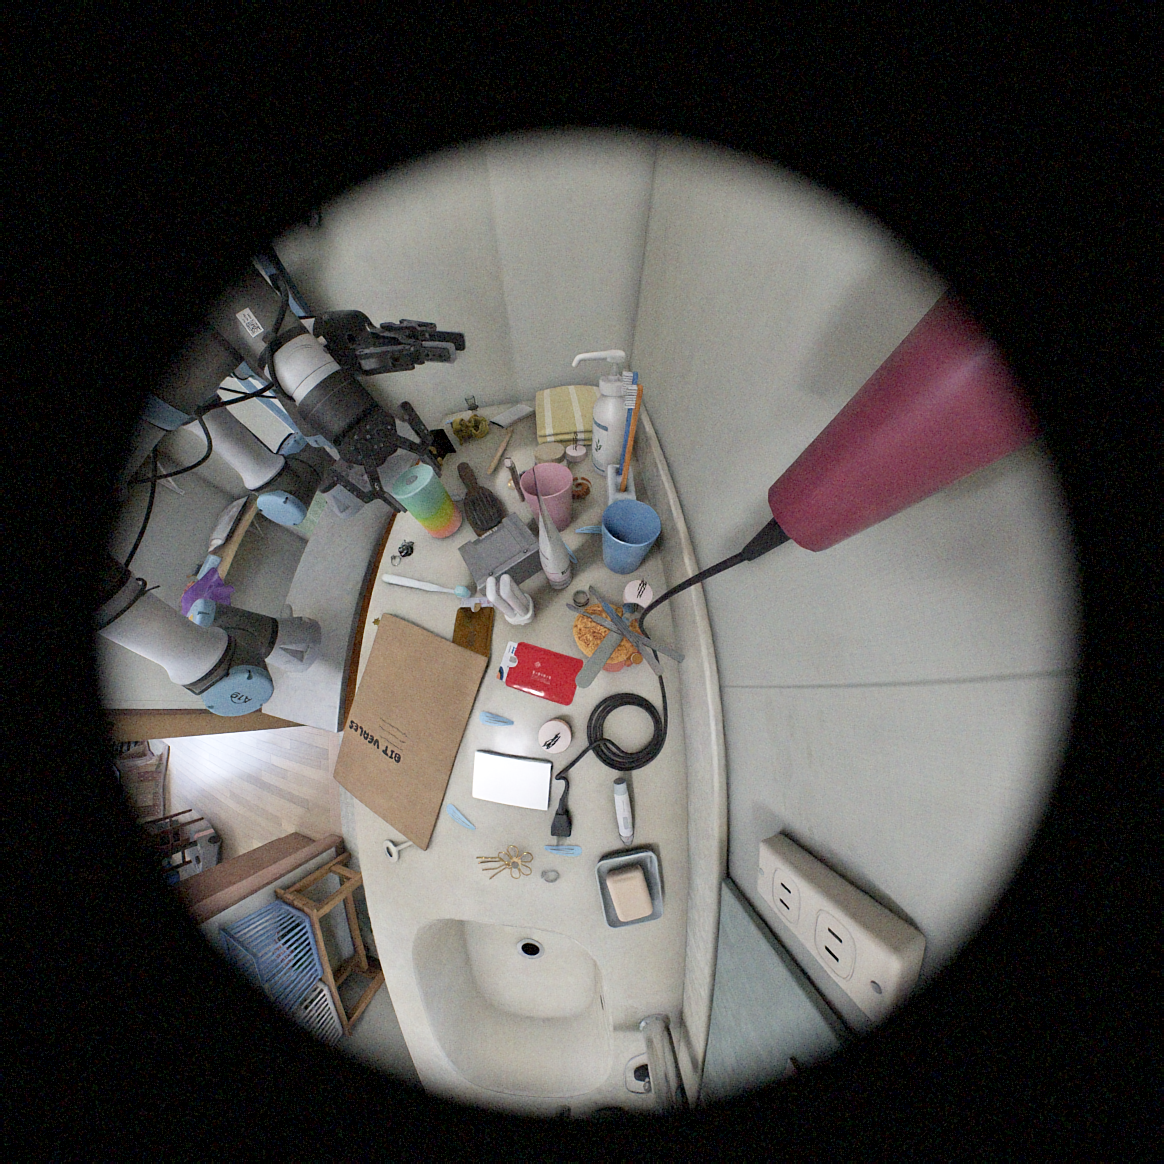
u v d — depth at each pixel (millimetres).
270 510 231
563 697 268
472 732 255
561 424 356
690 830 213
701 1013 95
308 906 349
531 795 229
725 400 143
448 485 370
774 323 74
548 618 297
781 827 108
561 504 273
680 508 261
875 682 67
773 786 124
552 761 248
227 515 352
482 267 187
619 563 280
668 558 291
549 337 325
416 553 327
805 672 109
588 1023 164
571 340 335
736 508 163
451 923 228
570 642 289
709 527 210
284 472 219
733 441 148
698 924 154
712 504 198
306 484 270
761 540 78
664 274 156
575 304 267
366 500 203
